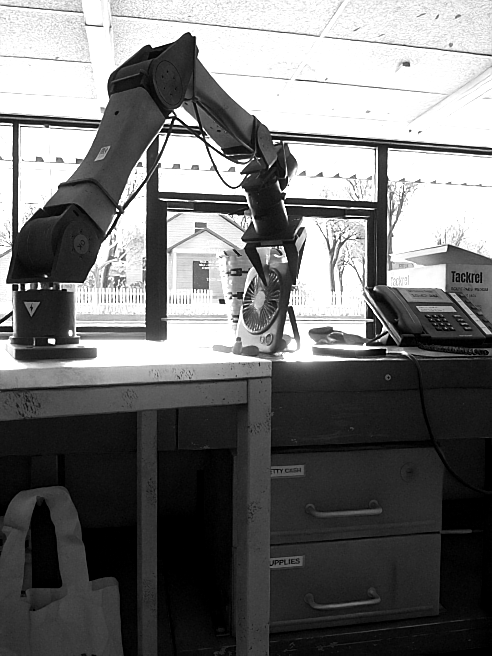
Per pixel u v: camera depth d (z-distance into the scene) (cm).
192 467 159.9
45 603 85.7
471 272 145.7
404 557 104.6
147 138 69.6
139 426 83.3
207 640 98.7
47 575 86.2
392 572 104.2
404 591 104.8
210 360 51.9
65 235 58.4
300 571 100.8
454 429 98.5
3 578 80.8
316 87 390.1
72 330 60.4
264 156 93.8
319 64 354.1
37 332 57.8
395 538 104.2
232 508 98.9
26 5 285.8
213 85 81.6
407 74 366.8
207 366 49.6
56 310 58.5
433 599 106.0
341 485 101.8
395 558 104.3
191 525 153.3
